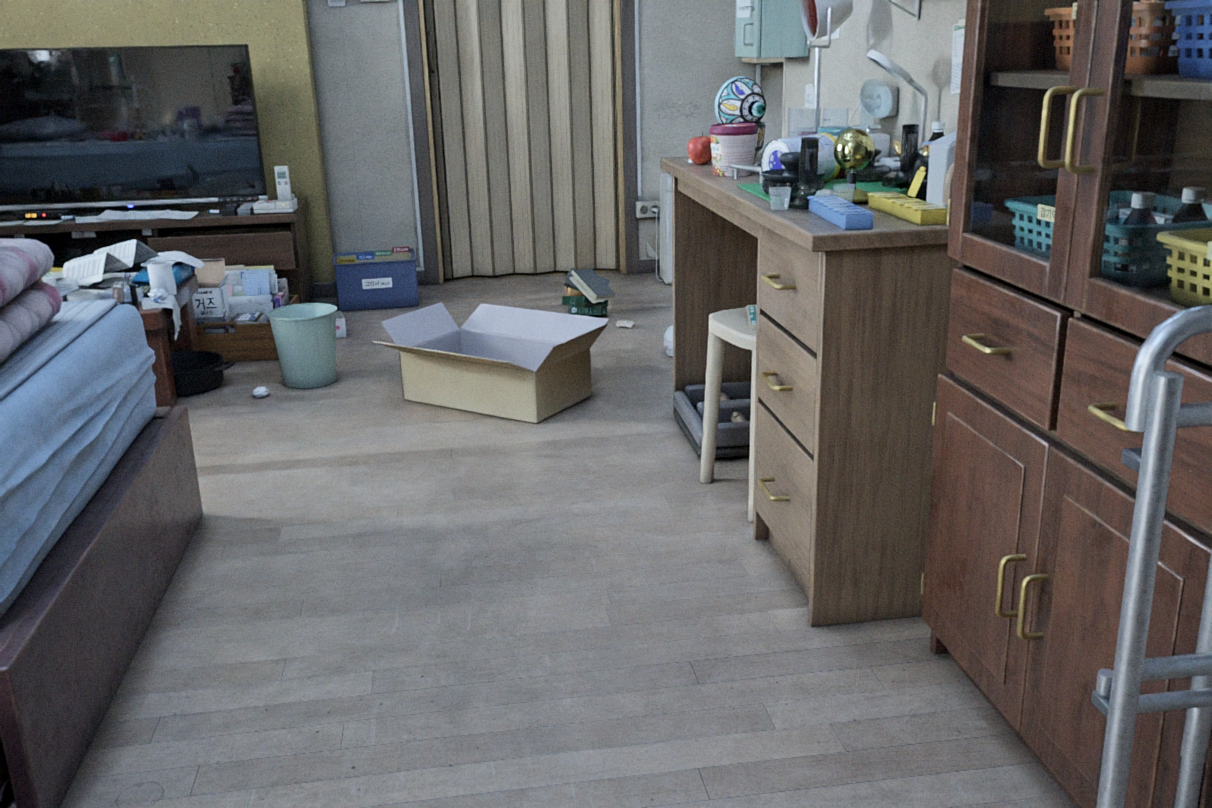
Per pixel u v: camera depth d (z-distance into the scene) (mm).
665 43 4955
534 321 3590
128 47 4278
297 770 1723
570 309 4369
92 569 1863
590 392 3457
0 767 1683
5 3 4406
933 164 1943
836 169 2398
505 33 4934
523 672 1968
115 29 4488
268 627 2146
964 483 1763
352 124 4869
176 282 3619
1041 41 1674
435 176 4984
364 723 1835
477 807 1628
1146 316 1280
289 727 1831
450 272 5173
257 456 3040
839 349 1926
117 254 3596
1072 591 1472
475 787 1671
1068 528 1470
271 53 4596
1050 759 1569
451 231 5135
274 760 1749
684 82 5019
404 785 1680
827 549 2044
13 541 1656
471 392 3327
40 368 1964
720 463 2899
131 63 4296
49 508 1829
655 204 5131
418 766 1723
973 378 1718
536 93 5016
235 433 3226
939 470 1858
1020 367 1574
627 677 1944
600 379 3638
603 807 1620
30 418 1793
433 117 4950
